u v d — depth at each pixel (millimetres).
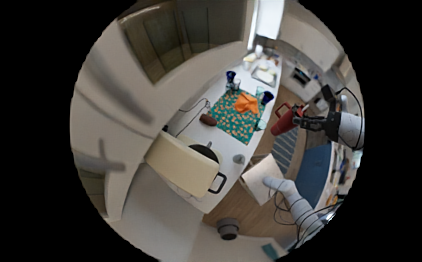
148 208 165
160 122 113
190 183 194
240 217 908
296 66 1227
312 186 514
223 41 214
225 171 507
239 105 673
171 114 127
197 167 212
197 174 205
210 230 701
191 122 646
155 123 105
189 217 272
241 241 454
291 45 1056
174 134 611
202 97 737
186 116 667
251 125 624
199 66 116
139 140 87
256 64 992
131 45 94
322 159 605
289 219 603
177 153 221
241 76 852
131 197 142
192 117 662
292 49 1144
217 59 138
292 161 1262
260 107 685
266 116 652
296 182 949
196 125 635
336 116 52
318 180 464
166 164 206
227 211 989
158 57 233
